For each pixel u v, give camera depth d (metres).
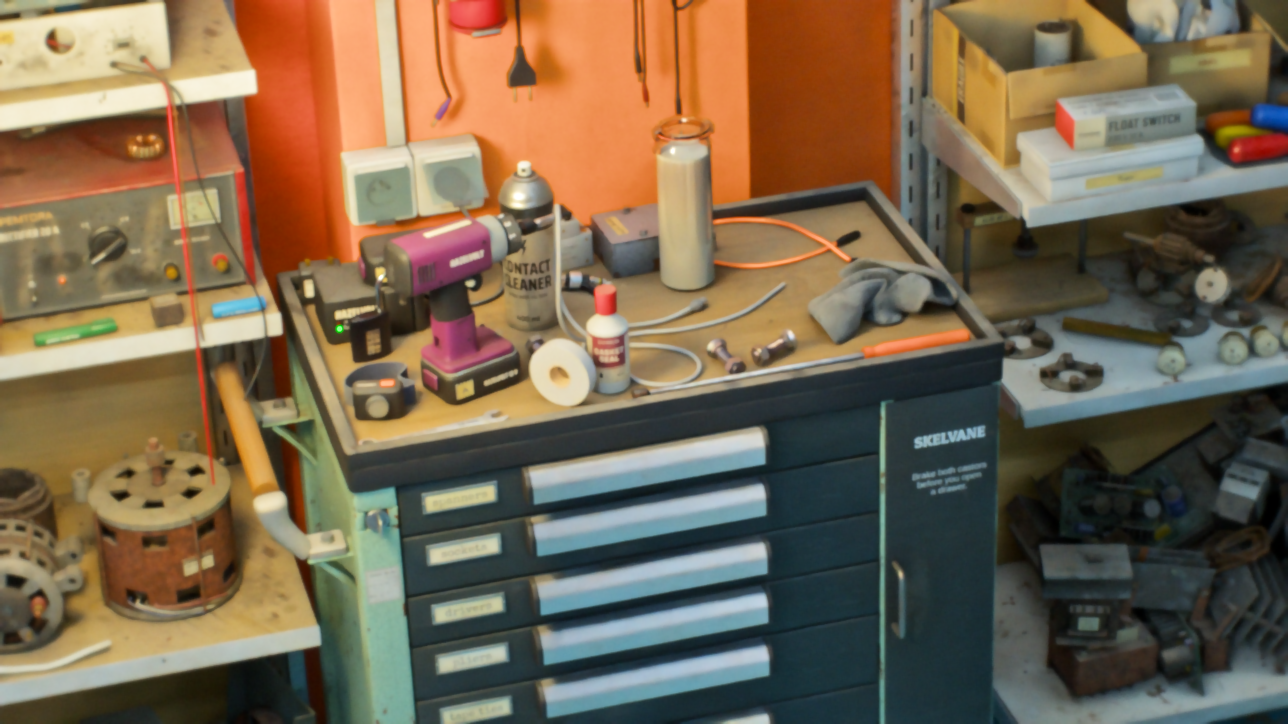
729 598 3.599
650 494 3.522
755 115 4.151
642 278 3.767
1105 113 3.845
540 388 3.498
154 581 3.751
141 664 3.713
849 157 4.222
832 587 3.652
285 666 4.289
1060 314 4.199
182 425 4.087
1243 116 3.993
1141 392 4.008
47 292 3.600
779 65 4.126
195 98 3.459
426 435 3.405
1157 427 4.548
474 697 3.581
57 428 4.037
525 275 3.620
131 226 3.591
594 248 3.830
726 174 3.927
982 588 3.712
